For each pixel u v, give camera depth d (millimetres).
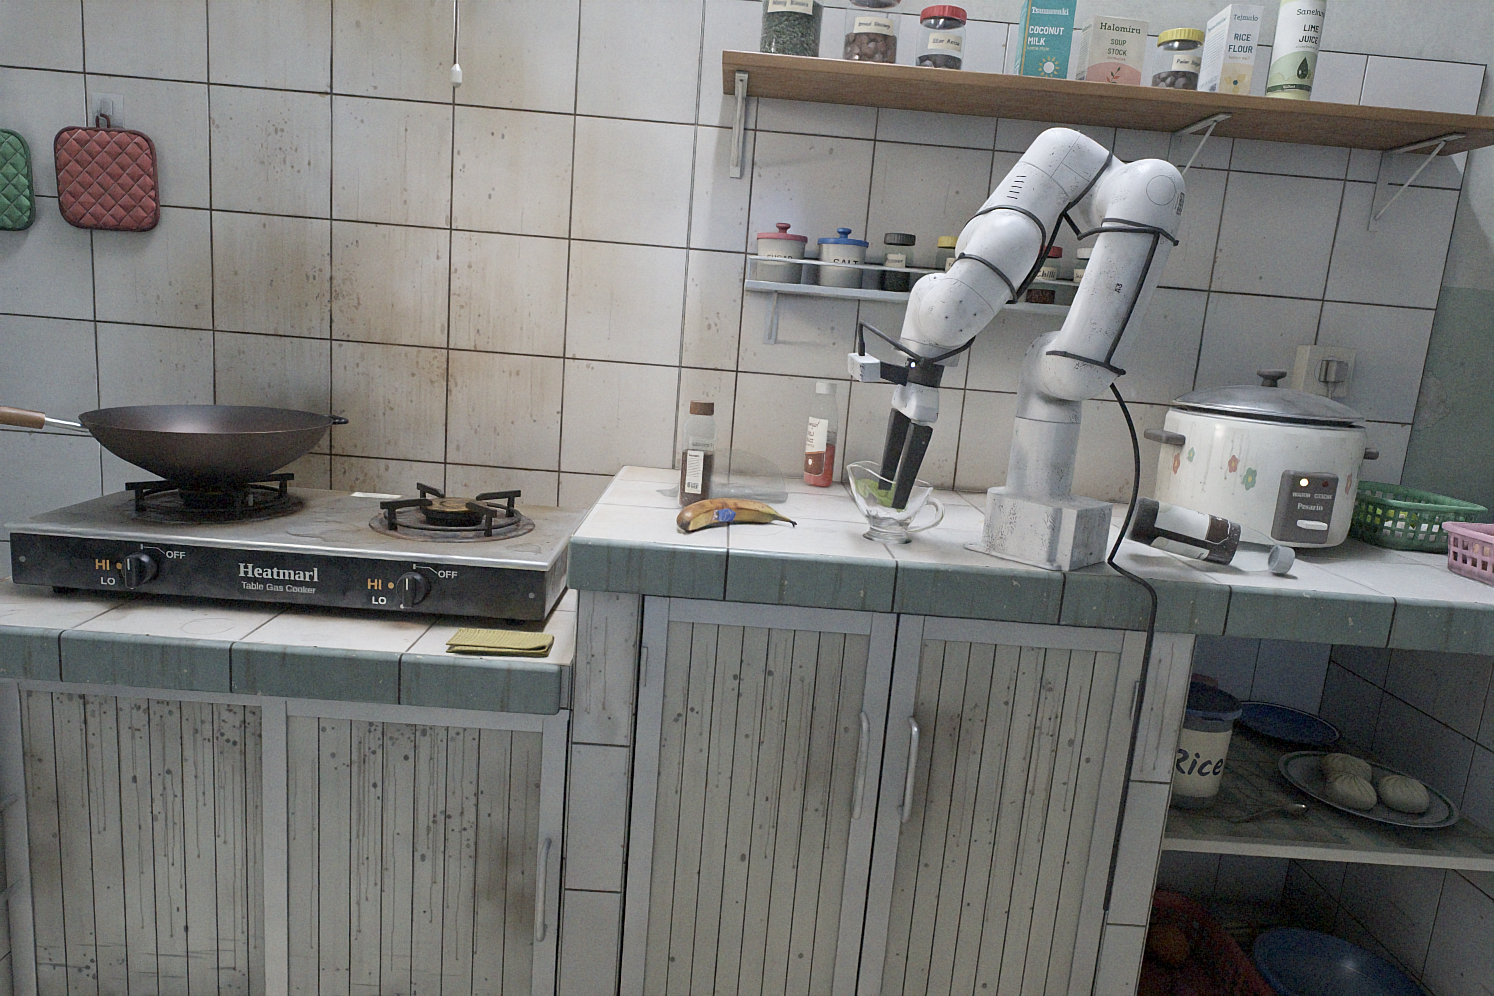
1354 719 1656
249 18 1523
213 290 1599
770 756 1169
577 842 1186
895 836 1186
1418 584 1216
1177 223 1023
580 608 1132
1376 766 1490
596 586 1107
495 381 1631
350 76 1540
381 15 1524
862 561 1107
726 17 1531
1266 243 1604
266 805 1176
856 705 1159
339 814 1183
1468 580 1268
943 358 1138
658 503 1346
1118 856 1199
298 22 1525
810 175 1576
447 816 1185
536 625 1271
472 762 1173
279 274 1594
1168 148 1575
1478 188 1600
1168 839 1261
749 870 1196
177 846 1211
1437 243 1608
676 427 1648
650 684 1147
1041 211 1109
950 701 1159
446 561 1217
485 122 1555
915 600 1114
